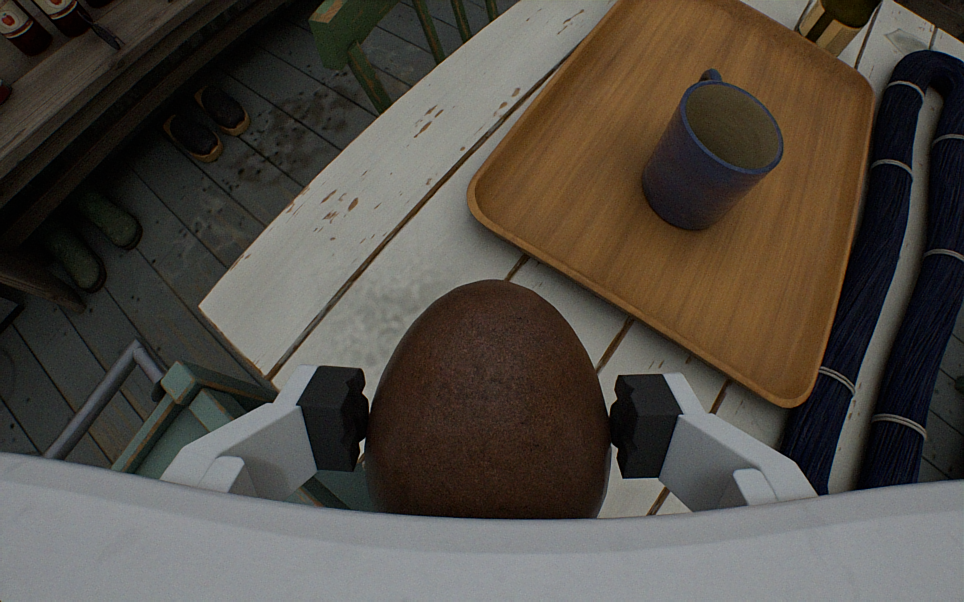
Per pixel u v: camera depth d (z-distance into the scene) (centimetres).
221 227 110.0
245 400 40.1
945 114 40.1
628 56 40.6
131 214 109.1
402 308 32.4
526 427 7.9
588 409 8.7
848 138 39.1
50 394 93.3
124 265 105.6
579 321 32.6
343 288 32.9
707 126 32.6
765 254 34.4
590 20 42.9
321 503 30.2
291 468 8.4
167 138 119.1
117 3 78.3
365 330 31.8
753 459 6.9
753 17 42.6
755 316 32.6
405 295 32.7
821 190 36.9
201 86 125.8
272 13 134.8
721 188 28.2
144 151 117.5
